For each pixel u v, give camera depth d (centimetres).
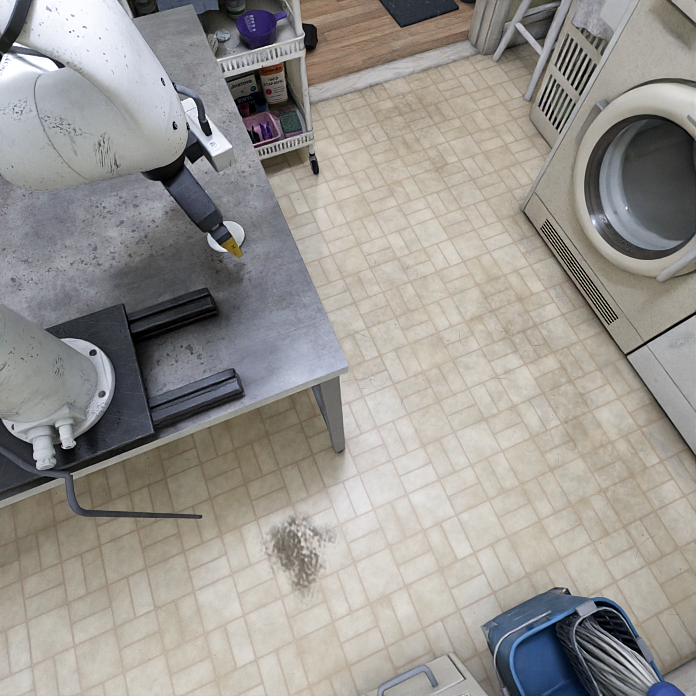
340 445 115.1
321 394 67.1
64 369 44.4
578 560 115.3
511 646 86.9
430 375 134.4
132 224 64.2
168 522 118.7
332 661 106.9
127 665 106.6
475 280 146.9
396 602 111.6
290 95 160.5
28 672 106.1
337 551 116.0
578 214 125.3
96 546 116.5
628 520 118.9
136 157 31.5
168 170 45.6
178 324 56.9
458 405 130.9
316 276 147.5
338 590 112.6
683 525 118.5
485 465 124.3
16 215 64.8
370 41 191.9
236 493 121.5
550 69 154.3
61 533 117.7
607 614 91.0
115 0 26.8
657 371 125.5
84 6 23.8
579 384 133.3
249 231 63.7
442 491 121.7
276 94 153.3
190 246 62.7
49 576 113.8
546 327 140.5
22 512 119.6
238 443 126.6
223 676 105.8
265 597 112.0
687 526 118.4
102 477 123.1
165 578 113.6
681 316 111.4
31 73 30.6
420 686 91.5
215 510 119.8
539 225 150.5
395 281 146.8
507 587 112.9
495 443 126.7
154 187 66.7
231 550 116.1
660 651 107.7
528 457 125.2
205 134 46.1
